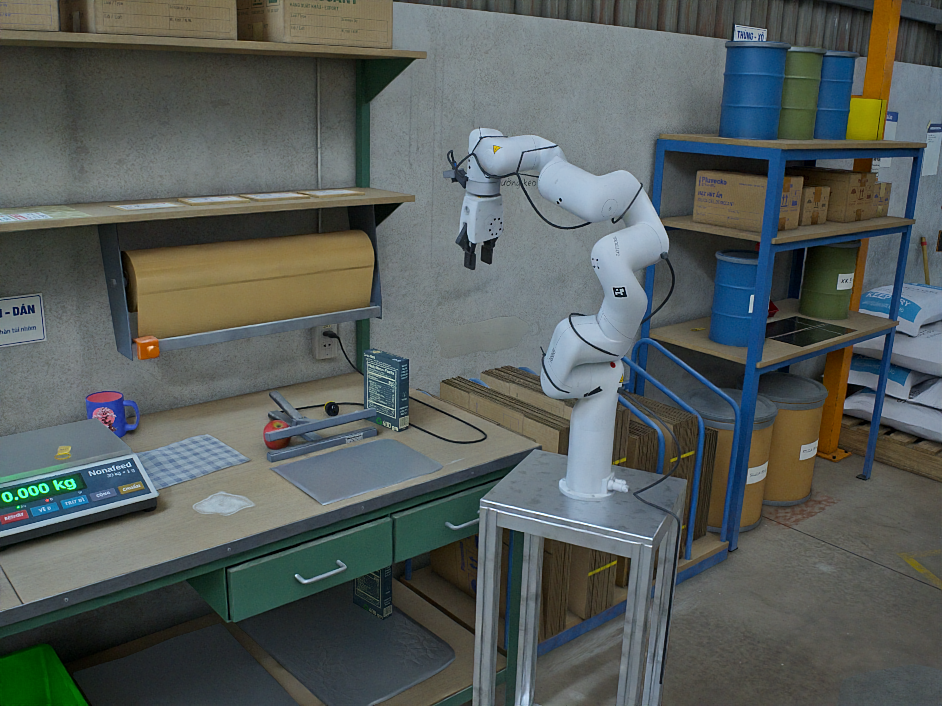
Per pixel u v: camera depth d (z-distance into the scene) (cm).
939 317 449.3
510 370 309.3
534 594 223.0
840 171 367.8
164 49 208.5
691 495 332.1
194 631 249.2
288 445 218.8
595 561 282.4
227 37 197.4
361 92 252.5
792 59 332.0
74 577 156.6
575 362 176.1
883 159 471.3
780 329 373.0
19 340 211.0
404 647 247.7
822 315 394.1
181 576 169.3
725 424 350.1
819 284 391.8
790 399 373.8
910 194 383.4
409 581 305.9
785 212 329.4
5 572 157.2
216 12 194.3
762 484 364.3
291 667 237.3
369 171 260.5
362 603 265.6
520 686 232.0
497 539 191.5
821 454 444.0
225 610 178.1
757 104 319.7
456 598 296.4
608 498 191.2
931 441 429.2
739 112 322.7
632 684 184.5
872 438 415.2
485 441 225.3
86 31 183.2
